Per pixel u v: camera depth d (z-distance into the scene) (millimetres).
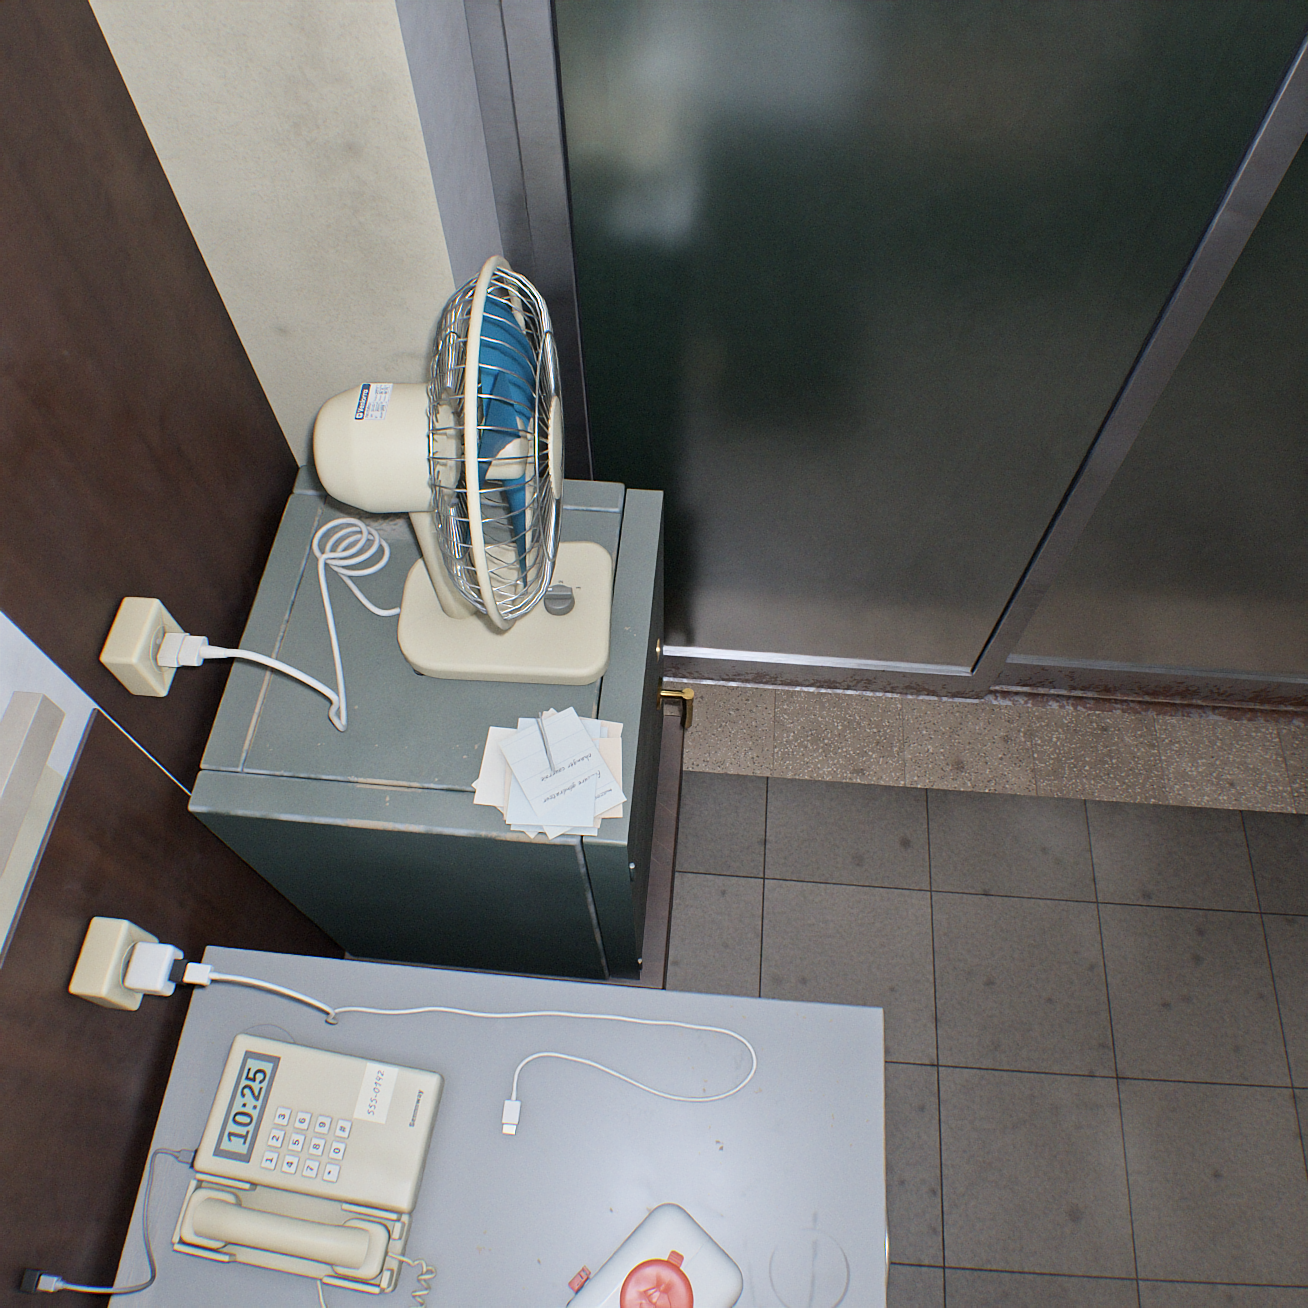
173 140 841
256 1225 826
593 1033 982
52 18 696
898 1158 1572
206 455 987
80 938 827
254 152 847
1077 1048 1649
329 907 1239
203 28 753
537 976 1470
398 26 743
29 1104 766
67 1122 818
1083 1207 1529
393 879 1103
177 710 967
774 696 1988
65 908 804
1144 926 1748
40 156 702
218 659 1045
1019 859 1814
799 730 1951
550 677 1003
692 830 1852
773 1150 926
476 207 1015
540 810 928
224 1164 879
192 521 970
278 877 1142
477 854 998
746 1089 954
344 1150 896
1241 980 1697
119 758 871
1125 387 1249
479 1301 867
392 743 997
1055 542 1521
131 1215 925
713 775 1906
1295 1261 1480
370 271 951
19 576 723
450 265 938
